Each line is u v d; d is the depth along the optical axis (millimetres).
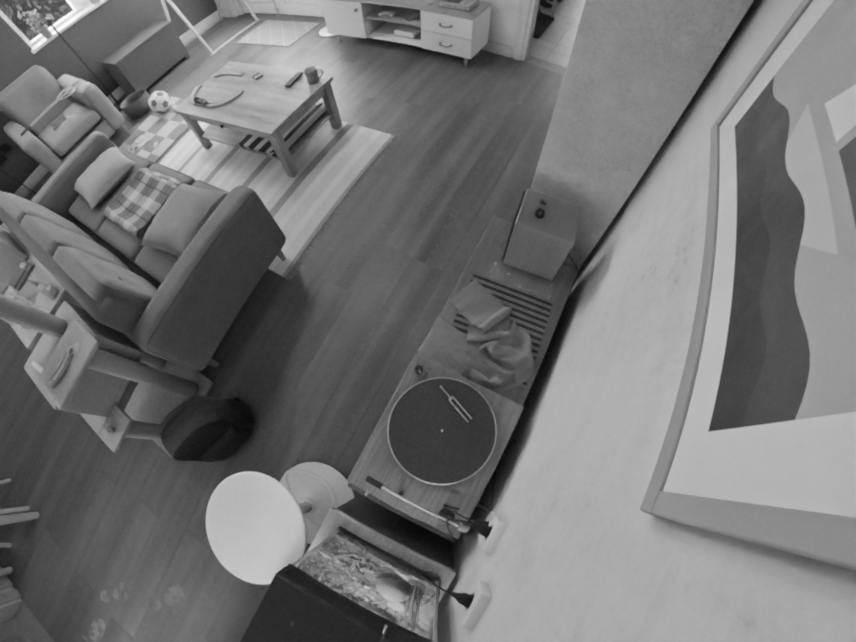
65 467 1500
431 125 2298
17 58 1763
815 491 121
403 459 919
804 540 111
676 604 184
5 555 1283
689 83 572
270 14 3154
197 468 1545
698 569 185
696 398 276
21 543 1318
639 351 501
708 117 514
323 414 1655
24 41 1747
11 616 1155
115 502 1453
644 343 494
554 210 999
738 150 341
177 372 1684
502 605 470
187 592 1316
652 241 641
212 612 1289
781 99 261
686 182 545
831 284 157
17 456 1501
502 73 2542
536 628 337
